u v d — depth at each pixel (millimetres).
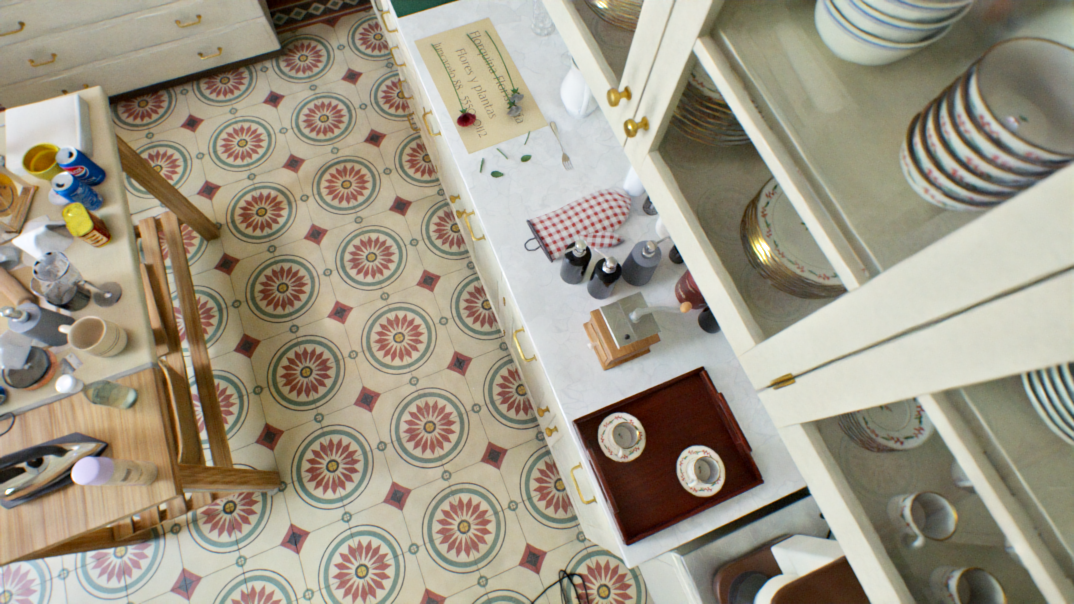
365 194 2530
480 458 2143
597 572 2017
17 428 1354
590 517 1665
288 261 2406
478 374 2257
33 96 2399
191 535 2024
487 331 2320
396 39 2024
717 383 1377
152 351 1430
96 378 1391
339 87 2732
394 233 2466
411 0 1779
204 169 2553
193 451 1852
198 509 2055
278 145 2608
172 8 2292
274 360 2255
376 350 2280
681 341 1412
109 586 1961
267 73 2750
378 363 2262
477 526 2060
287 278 2379
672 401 1350
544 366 1380
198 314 2093
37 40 2202
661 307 1215
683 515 1236
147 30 2332
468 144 1598
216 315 2314
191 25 2386
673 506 1267
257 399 2199
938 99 545
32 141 1578
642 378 1376
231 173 2549
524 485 2114
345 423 2176
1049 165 479
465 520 2066
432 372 2255
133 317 1448
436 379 2245
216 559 1999
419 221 2489
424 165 2591
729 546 1341
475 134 1611
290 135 2629
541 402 1859
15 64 2249
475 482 2113
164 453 1343
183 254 2172
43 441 1345
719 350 1406
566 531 2061
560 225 1487
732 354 1403
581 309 1435
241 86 2719
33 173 1478
